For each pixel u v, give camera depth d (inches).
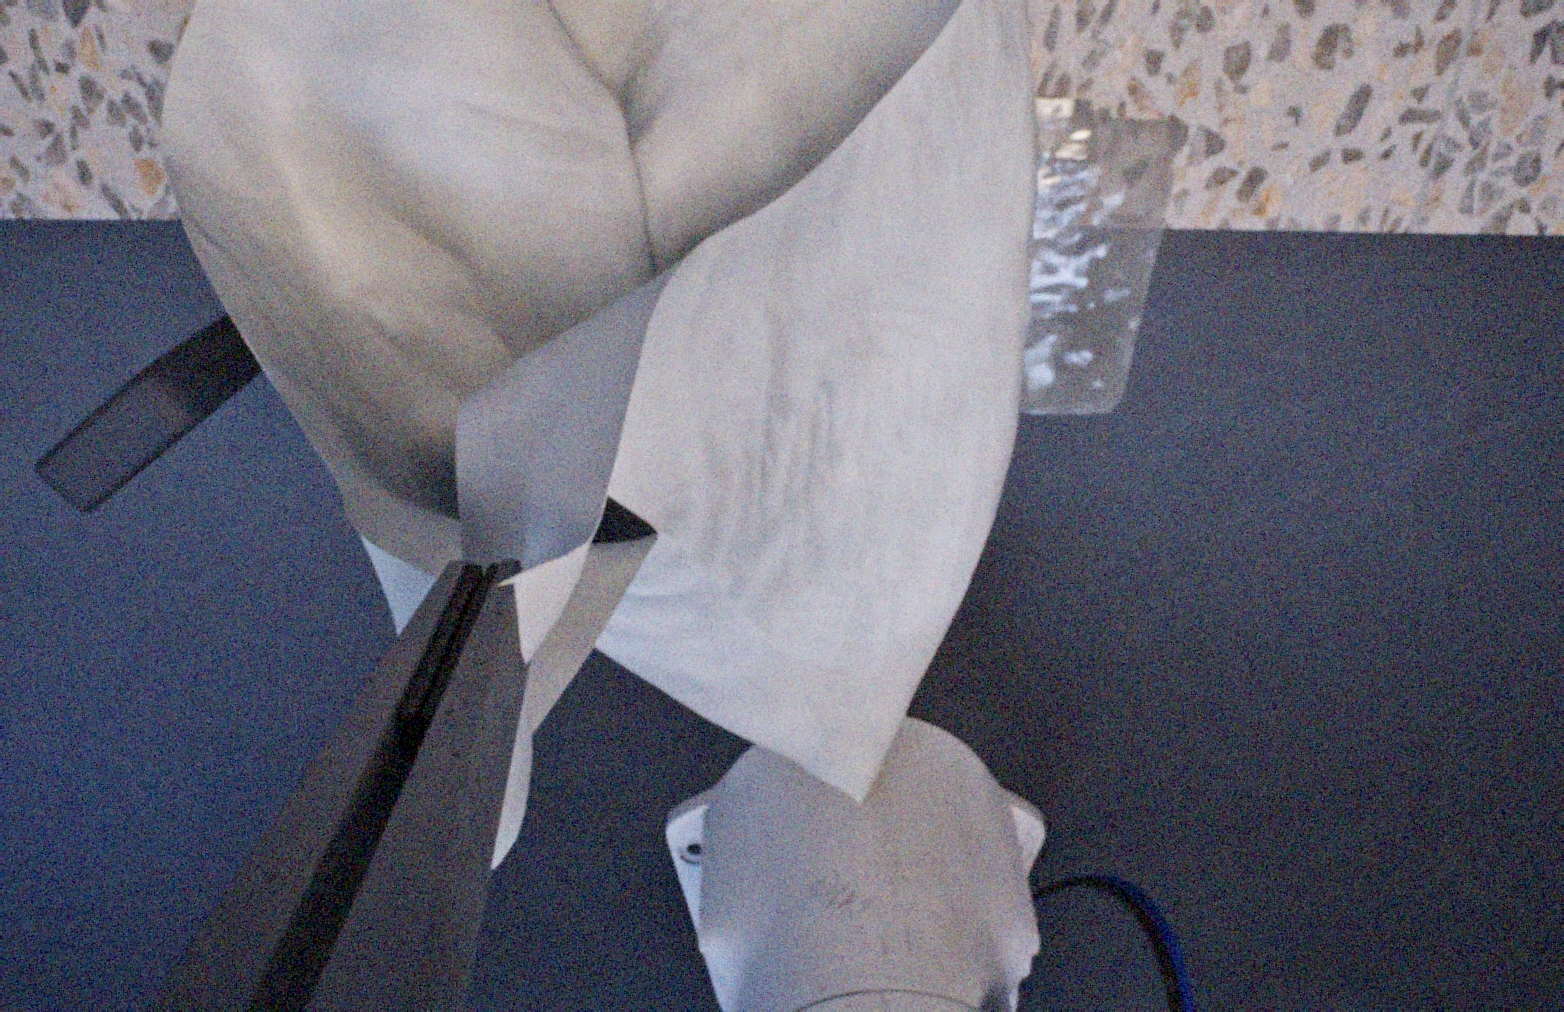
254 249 12.59
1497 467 17.22
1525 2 13.95
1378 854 21.29
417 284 13.69
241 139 12.68
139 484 17.30
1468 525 17.72
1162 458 17.13
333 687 19.24
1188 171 14.98
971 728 19.71
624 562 9.62
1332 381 16.51
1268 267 15.66
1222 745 19.93
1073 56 14.27
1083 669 19.09
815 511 13.35
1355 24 14.08
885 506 14.01
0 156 14.83
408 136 12.19
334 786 4.21
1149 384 16.53
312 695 19.32
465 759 4.34
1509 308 15.96
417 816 4.05
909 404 13.02
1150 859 21.31
